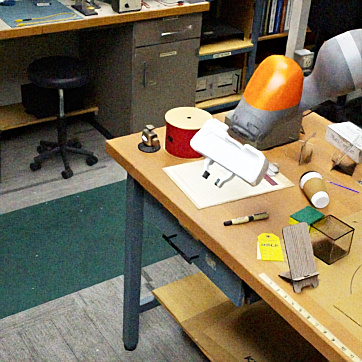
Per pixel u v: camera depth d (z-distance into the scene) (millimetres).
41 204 3234
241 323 2296
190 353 2462
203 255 1797
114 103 3647
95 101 3850
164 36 3381
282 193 1859
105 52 3595
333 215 1780
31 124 3634
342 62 1495
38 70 3256
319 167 2002
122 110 3585
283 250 1630
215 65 4170
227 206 1782
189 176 1895
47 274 2787
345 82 1513
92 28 3152
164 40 3393
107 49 3566
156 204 1960
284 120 1629
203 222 1710
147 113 3549
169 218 1912
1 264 2823
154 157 1985
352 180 1948
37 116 3647
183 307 2359
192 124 1956
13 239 2978
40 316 2575
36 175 3465
